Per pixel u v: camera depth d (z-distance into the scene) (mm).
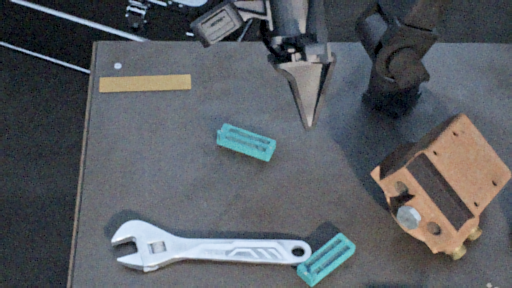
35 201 2172
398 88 1115
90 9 2248
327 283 998
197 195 1062
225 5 915
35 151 2264
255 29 2563
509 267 1021
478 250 1033
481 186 1008
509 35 2596
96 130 1115
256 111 1145
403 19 1034
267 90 1168
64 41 2371
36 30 2380
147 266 987
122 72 1175
